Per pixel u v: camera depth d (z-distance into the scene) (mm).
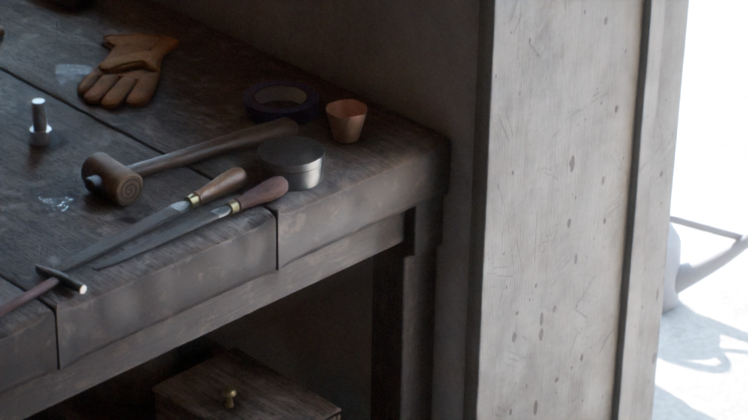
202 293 3002
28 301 2822
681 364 4208
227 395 3399
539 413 3540
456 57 3200
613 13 3293
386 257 3348
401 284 3343
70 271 2899
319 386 3711
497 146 3210
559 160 3331
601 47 3303
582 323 3534
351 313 3581
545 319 3456
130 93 3342
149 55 3438
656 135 3490
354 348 3606
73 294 2852
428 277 3374
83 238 2976
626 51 3352
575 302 3498
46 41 3532
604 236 3489
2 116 3295
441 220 3329
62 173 3140
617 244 3523
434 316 3421
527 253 3359
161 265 2936
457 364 3429
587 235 3455
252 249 3040
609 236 3499
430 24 3216
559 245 3411
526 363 3463
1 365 2786
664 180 3553
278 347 3760
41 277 2885
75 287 2843
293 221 3081
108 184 3037
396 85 3315
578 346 3550
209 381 3478
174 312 2981
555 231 3390
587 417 3645
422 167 3237
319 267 3200
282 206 3068
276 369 3785
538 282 3407
